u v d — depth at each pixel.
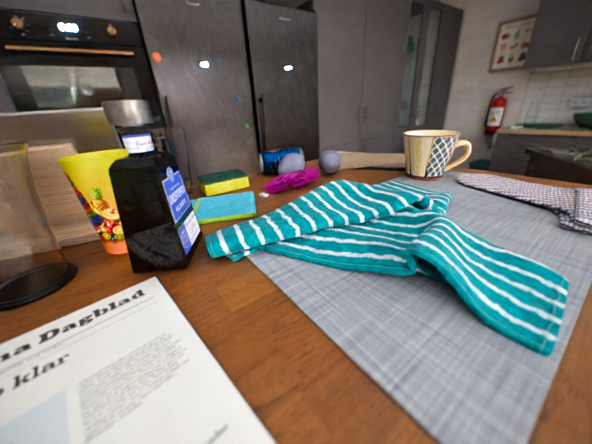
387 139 2.808
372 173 0.619
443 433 0.127
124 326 0.202
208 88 1.516
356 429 0.133
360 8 2.053
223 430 0.131
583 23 2.047
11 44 1.039
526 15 2.527
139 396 0.150
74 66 1.171
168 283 0.259
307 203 0.348
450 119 3.377
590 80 2.309
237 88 1.618
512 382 0.147
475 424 0.129
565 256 0.258
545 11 2.197
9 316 0.226
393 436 0.129
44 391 0.156
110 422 0.138
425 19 2.572
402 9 2.336
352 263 0.257
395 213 0.336
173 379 0.159
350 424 0.135
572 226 0.301
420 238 0.231
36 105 1.136
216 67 1.506
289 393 0.152
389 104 2.644
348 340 0.181
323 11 1.865
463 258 0.231
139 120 0.232
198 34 1.400
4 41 1.026
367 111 2.418
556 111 2.547
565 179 1.431
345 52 2.100
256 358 0.174
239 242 0.287
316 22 1.806
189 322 0.208
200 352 0.176
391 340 0.179
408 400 0.142
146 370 0.165
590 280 0.223
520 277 0.219
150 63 1.314
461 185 0.489
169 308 0.218
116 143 0.357
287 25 1.687
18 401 0.151
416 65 2.720
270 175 0.661
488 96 2.972
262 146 1.855
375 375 0.157
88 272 0.286
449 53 3.020
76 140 0.335
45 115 0.304
